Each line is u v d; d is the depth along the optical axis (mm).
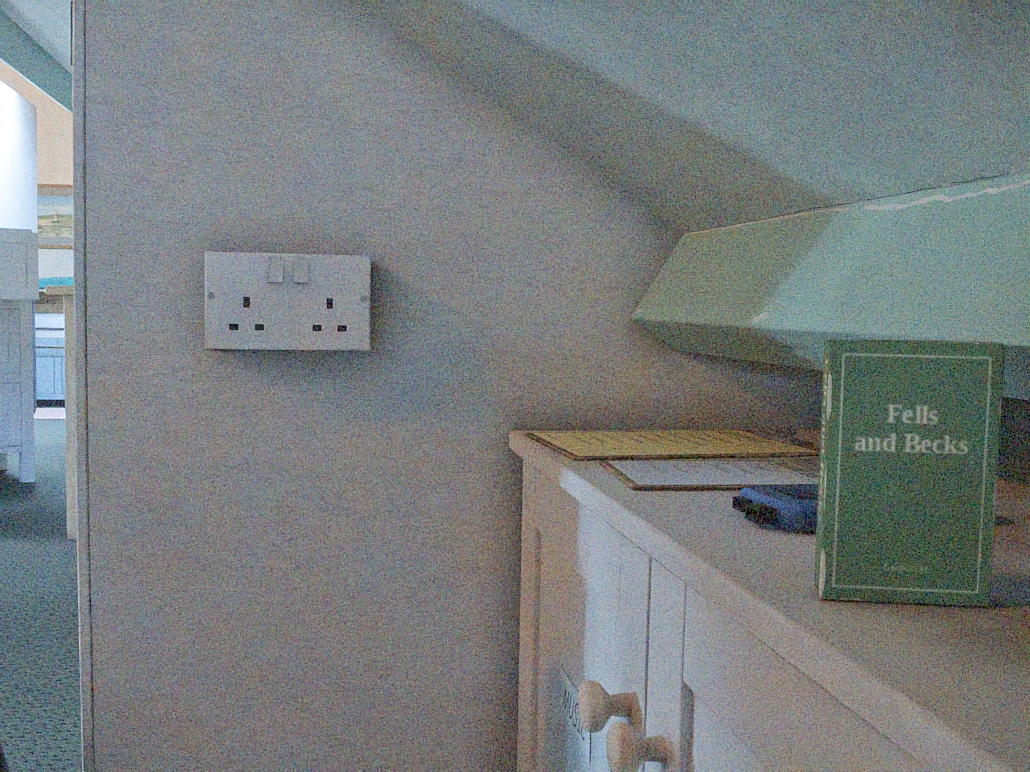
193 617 987
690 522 603
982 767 292
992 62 463
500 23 798
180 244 958
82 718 975
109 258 948
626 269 1038
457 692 1040
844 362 435
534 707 980
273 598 999
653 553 583
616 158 944
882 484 437
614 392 1046
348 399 998
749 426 1075
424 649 1030
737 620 466
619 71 744
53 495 3788
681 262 991
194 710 993
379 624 1020
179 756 994
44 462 4528
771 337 742
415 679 1031
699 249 964
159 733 989
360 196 985
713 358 1062
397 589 1021
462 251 1007
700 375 1061
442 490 1021
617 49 709
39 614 2372
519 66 867
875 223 661
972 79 485
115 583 971
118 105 939
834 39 527
